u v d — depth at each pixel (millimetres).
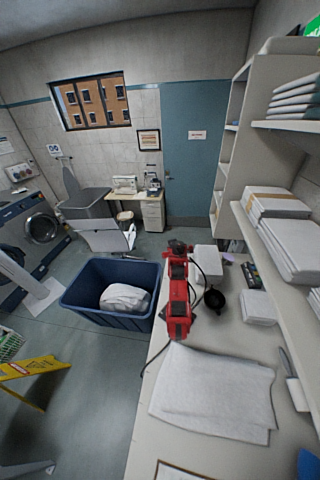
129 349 1361
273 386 526
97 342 1410
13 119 2099
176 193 2447
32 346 1377
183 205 2588
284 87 400
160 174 2450
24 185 2396
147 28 1360
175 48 1445
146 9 1201
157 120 1934
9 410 1013
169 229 2870
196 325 717
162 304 808
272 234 470
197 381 541
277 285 389
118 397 1099
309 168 617
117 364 1270
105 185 2726
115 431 954
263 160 674
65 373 1217
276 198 592
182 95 1587
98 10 1163
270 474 364
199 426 454
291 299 356
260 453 400
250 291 762
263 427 439
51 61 1605
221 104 1594
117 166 2448
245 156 674
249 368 525
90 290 1359
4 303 1551
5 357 1262
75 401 1077
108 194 2452
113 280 1582
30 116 2053
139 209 3008
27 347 1369
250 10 1184
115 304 1244
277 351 614
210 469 383
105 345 1389
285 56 439
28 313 1640
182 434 445
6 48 1516
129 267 1379
